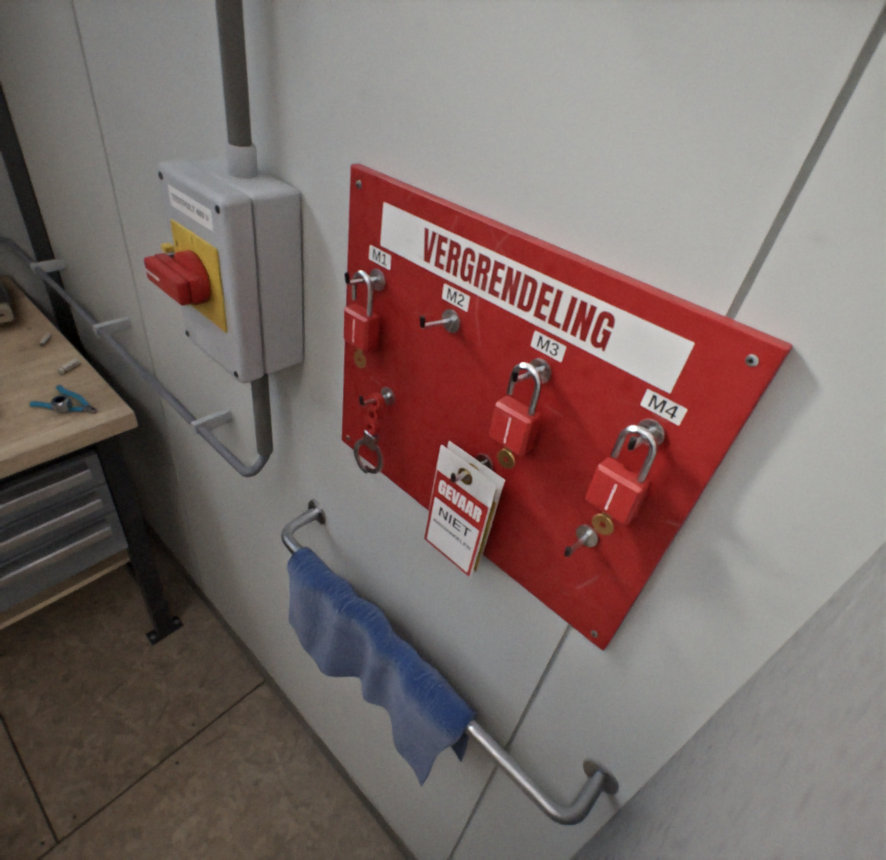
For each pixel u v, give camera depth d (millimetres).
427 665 692
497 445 516
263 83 564
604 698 570
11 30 983
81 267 1244
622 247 374
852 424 321
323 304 643
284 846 1267
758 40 284
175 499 1471
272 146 594
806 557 370
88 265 1203
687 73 310
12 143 1228
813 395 329
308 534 939
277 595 1187
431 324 470
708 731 452
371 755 1169
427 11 406
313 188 574
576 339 412
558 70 358
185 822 1276
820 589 372
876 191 275
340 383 684
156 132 760
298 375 749
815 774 221
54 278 1432
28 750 1344
